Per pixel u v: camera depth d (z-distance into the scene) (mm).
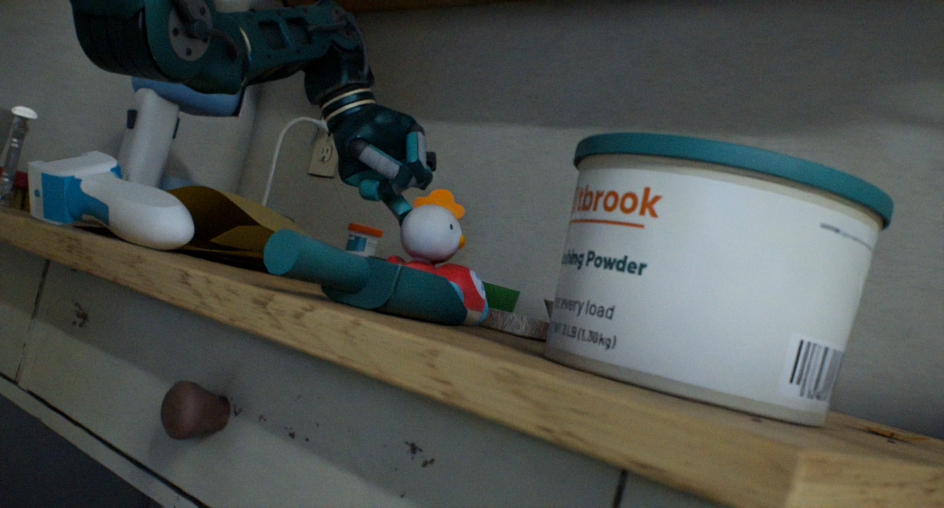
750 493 279
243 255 830
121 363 636
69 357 693
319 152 1530
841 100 938
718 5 1061
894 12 918
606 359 409
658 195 404
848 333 425
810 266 395
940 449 547
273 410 507
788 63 987
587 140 444
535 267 1172
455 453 410
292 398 498
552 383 338
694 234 395
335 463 464
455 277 680
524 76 1251
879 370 862
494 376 358
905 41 905
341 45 971
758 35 1018
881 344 865
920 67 890
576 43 1198
